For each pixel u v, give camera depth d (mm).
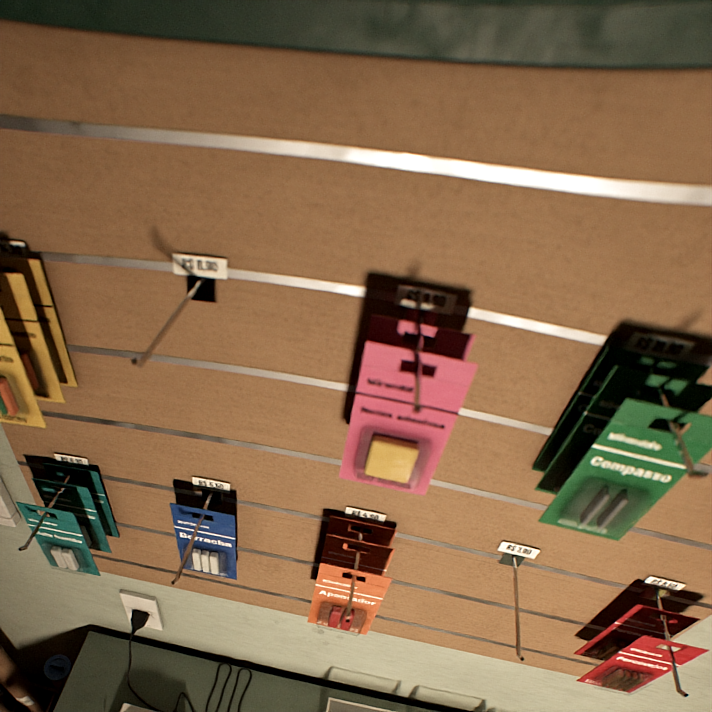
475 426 496
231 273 427
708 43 259
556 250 349
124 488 710
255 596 861
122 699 1060
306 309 440
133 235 415
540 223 338
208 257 417
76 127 355
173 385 546
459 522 611
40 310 487
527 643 782
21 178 393
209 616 1001
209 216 390
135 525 776
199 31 294
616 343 390
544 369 427
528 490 543
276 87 312
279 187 361
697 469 461
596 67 271
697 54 262
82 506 697
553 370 425
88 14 301
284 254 403
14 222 425
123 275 449
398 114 309
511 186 325
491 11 264
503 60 276
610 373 373
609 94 282
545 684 912
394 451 433
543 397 449
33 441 670
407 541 662
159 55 313
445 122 307
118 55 317
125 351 520
